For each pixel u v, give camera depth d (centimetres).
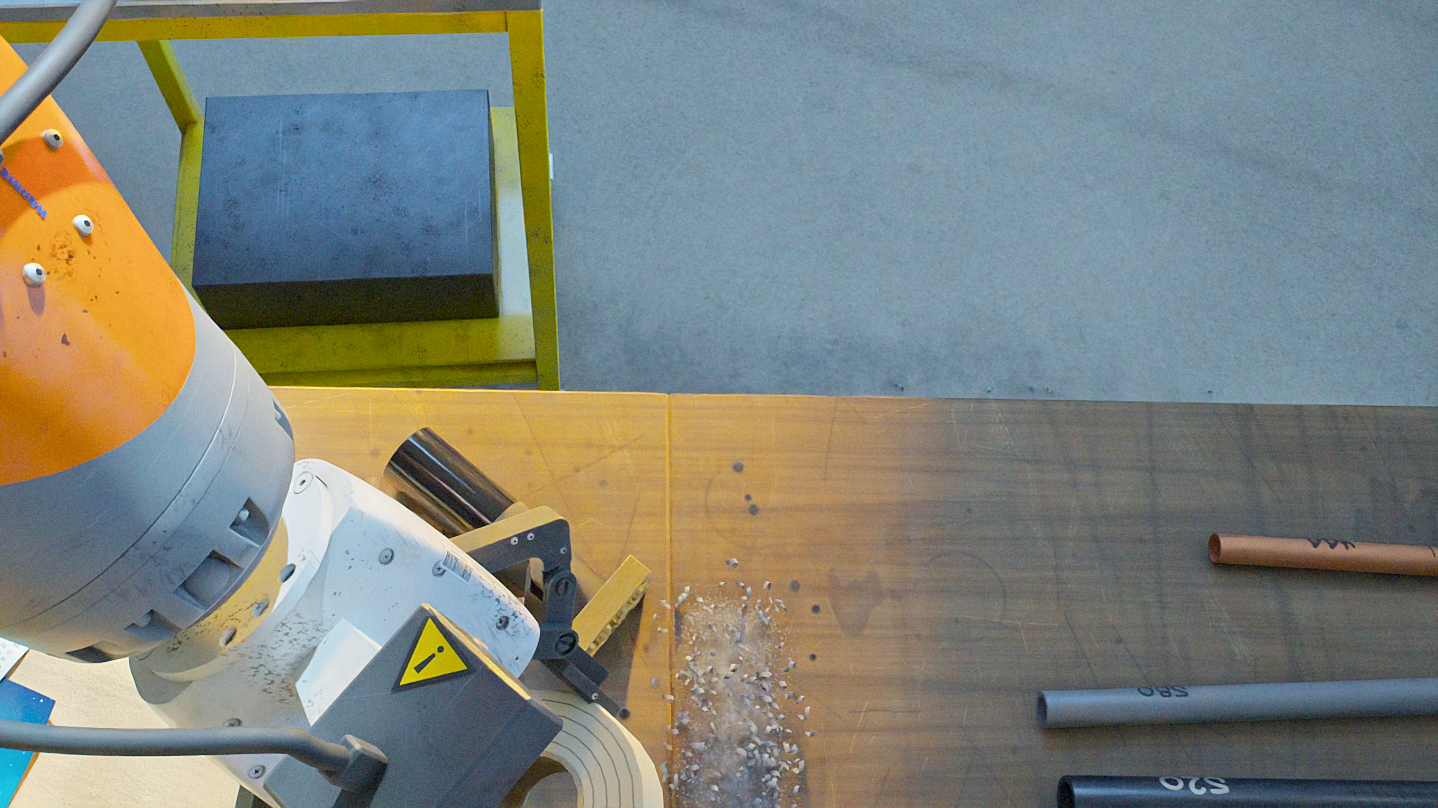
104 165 173.5
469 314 141.9
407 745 34.6
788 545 67.7
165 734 30.0
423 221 136.3
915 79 188.5
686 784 62.5
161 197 172.1
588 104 182.8
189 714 38.0
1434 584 69.3
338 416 69.0
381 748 34.7
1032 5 195.7
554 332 133.7
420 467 64.1
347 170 138.2
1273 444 72.0
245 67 181.5
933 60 190.1
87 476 30.8
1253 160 186.6
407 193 137.5
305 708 37.0
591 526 67.4
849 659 65.5
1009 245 177.9
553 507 67.7
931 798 63.0
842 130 183.9
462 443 68.8
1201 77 192.2
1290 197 184.4
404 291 136.0
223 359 35.0
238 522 34.6
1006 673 65.7
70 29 29.8
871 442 70.5
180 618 34.4
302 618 38.8
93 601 32.7
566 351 166.8
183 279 142.9
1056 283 175.9
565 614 47.7
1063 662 66.2
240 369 35.8
